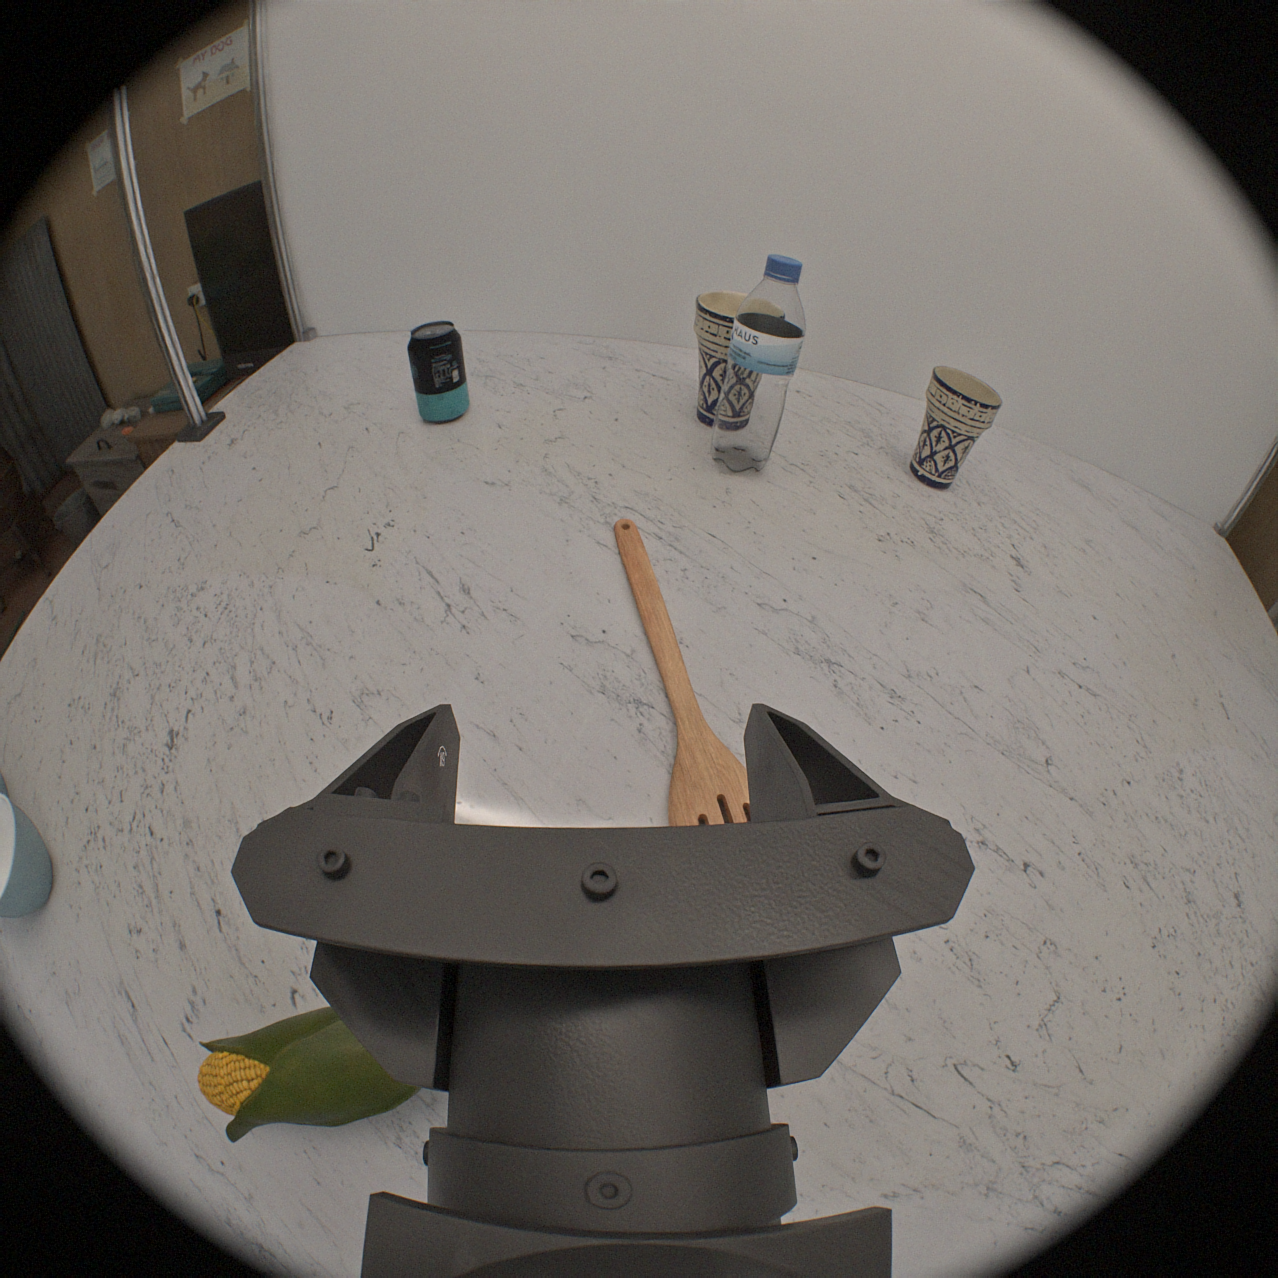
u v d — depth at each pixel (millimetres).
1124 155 271
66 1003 149
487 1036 65
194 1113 141
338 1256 106
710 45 352
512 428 535
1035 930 244
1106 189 323
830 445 549
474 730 325
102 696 305
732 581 413
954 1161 156
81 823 237
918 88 331
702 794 290
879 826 73
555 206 552
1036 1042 196
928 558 446
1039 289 474
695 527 449
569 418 550
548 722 332
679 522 452
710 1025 67
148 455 1102
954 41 261
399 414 555
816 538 450
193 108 605
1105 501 566
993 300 513
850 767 121
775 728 129
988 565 449
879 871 67
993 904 259
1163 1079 145
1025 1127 159
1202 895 231
